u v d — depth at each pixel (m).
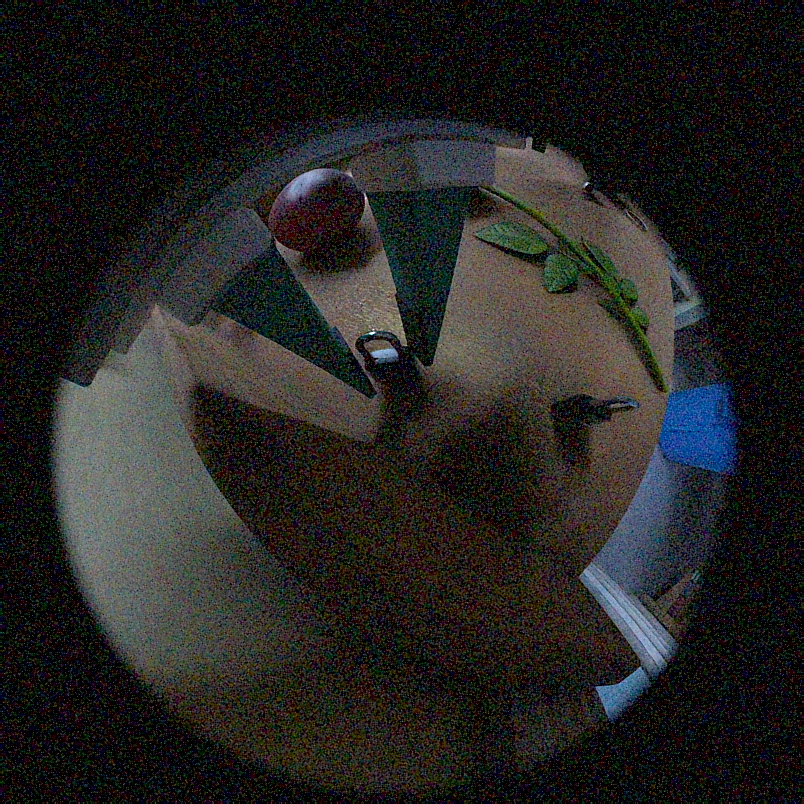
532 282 0.078
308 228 0.073
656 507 0.557
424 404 0.105
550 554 0.092
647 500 0.595
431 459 0.107
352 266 0.107
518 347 0.088
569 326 0.076
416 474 0.097
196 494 0.055
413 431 0.108
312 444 0.057
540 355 0.085
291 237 0.079
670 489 0.495
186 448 0.067
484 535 0.069
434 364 0.102
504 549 0.066
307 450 0.052
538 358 0.086
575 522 0.087
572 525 0.087
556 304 0.076
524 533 0.097
